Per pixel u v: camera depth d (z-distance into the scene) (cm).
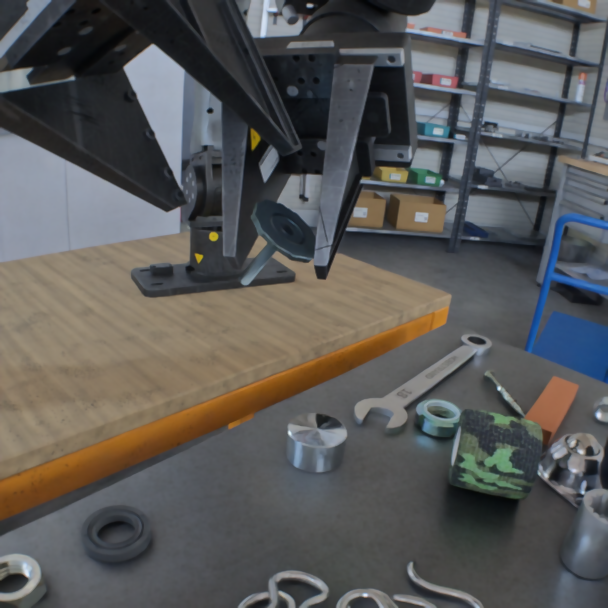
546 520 32.7
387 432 39.9
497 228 465.9
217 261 61.4
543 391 45.7
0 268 61.8
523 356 55.0
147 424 40.4
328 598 25.4
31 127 21.2
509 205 473.7
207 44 18.7
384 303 63.6
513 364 53.0
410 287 69.8
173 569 26.8
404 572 28.2
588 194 314.8
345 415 41.8
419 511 32.7
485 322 297.9
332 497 33.2
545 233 475.3
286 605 24.8
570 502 34.3
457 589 26.8
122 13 16.2
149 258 69.9
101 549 26.5
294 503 32.4
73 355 45.0
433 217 416.6
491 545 30.5
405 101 26.8
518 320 306.3
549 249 358.7
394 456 37.7
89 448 37.1
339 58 24.8
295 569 27.8
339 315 58.9
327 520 31.4
